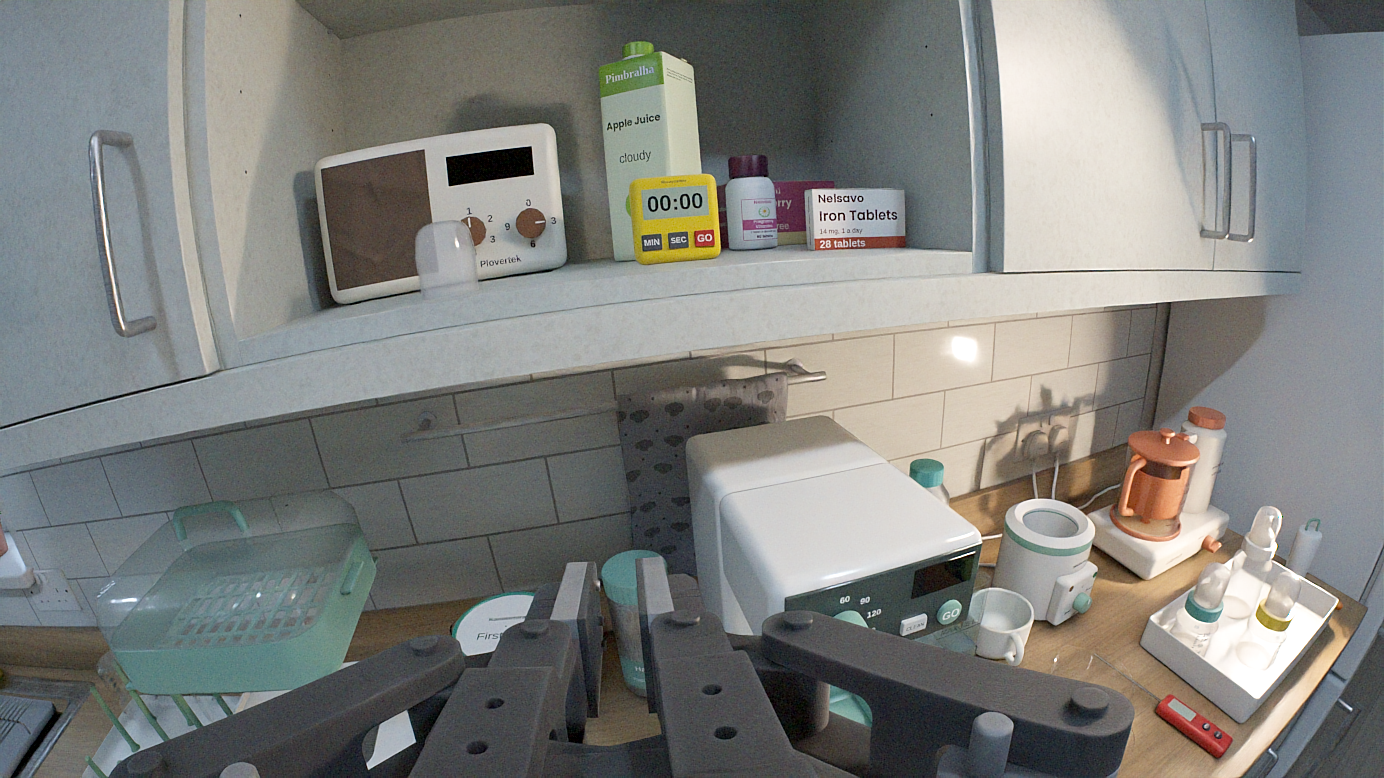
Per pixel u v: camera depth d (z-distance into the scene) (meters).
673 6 0.547
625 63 0.435
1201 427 0.735
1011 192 0.392
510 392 0.652
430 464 0.650
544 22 0.519
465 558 0.700
